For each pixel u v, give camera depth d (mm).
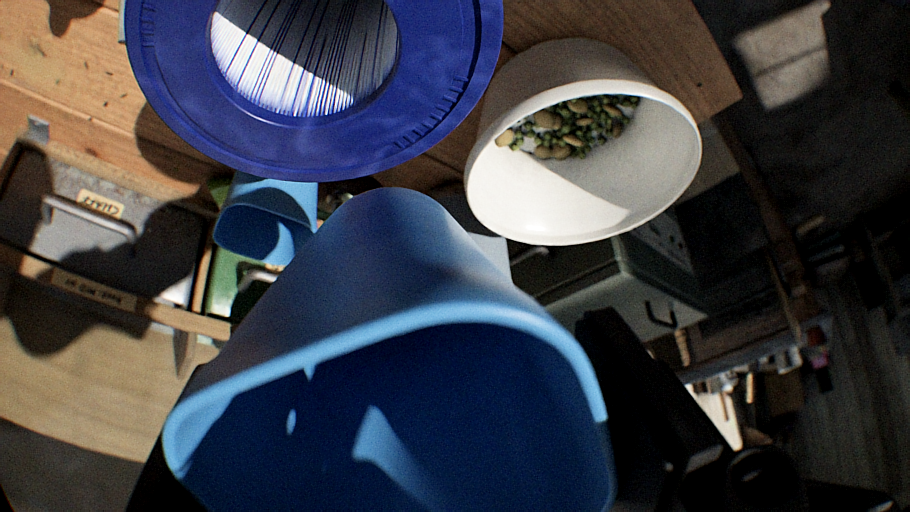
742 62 1261
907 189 2207
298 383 90
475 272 56
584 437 66
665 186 290
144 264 270
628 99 291
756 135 1623
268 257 257
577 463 73
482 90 114
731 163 765
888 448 2104
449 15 91
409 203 101
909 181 2104
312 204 238
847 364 2650
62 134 210
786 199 2144
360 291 51
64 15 133
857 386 2518
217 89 92
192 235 317
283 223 271
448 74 107
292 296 58
